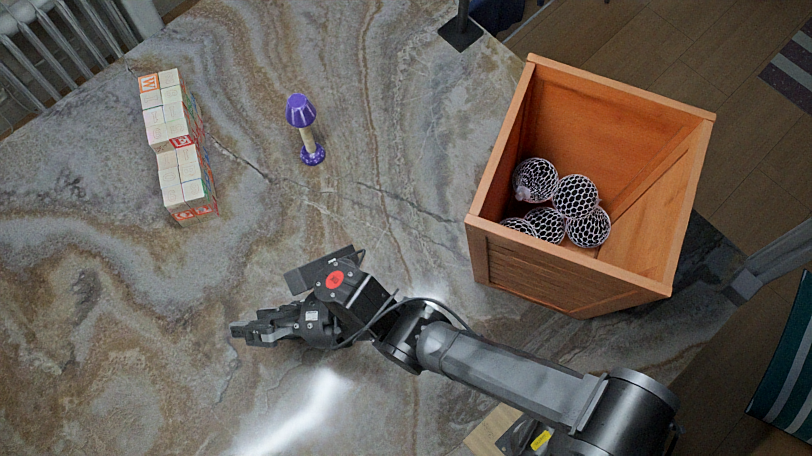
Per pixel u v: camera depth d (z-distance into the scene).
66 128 1.119
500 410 0.946
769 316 1.732
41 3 1.373
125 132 1.116
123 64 1.164
